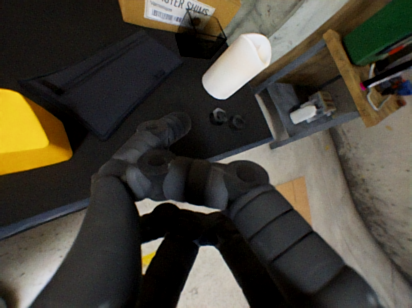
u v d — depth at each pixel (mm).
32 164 172
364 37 913
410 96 1861
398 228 2224
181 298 875
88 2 280
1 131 132
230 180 61
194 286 931
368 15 1103
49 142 143
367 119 893
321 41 975
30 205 178
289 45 624
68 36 247
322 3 464
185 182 63
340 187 2305
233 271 70
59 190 191
